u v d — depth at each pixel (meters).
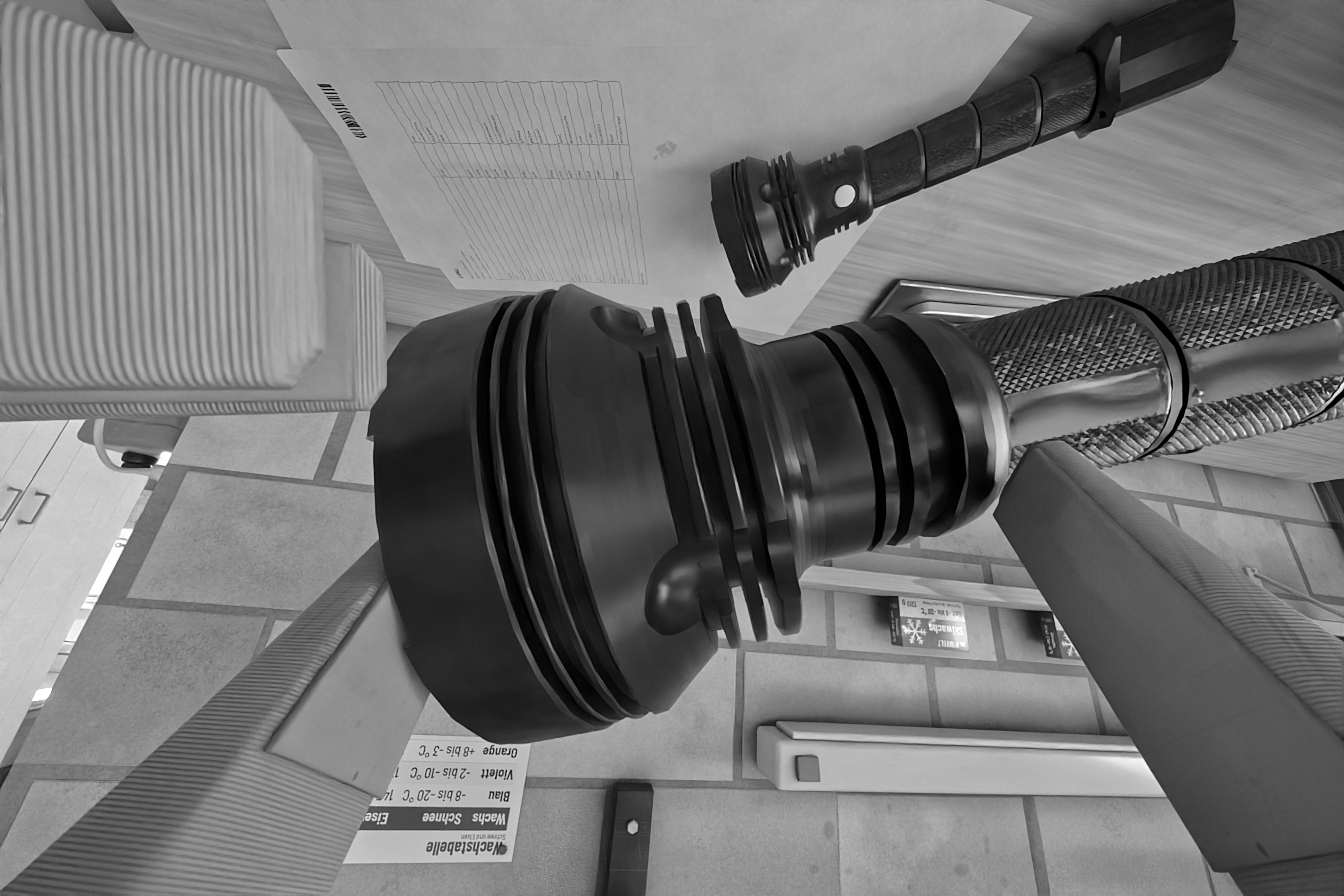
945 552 0.619
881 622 0.566
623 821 0.426
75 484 1.714
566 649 0.057
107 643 0.408
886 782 0.448
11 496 1.532
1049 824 0.524
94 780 0.378
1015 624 0.603
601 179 0.328
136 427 0.572
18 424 1.523
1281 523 0.774
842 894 0.459
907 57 0.241
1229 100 0.248
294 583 0.453
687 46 0.245
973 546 0.630
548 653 0.054
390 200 0.363
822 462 0.068
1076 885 0.508
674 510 0.061
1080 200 0.312
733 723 0.492
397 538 0.052
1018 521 0.065
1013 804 0.524
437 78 0.271
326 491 0.486
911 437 0.067
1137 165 0.286
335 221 0.391
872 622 0.563
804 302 0.441
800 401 0.070
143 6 0.249
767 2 0.224
